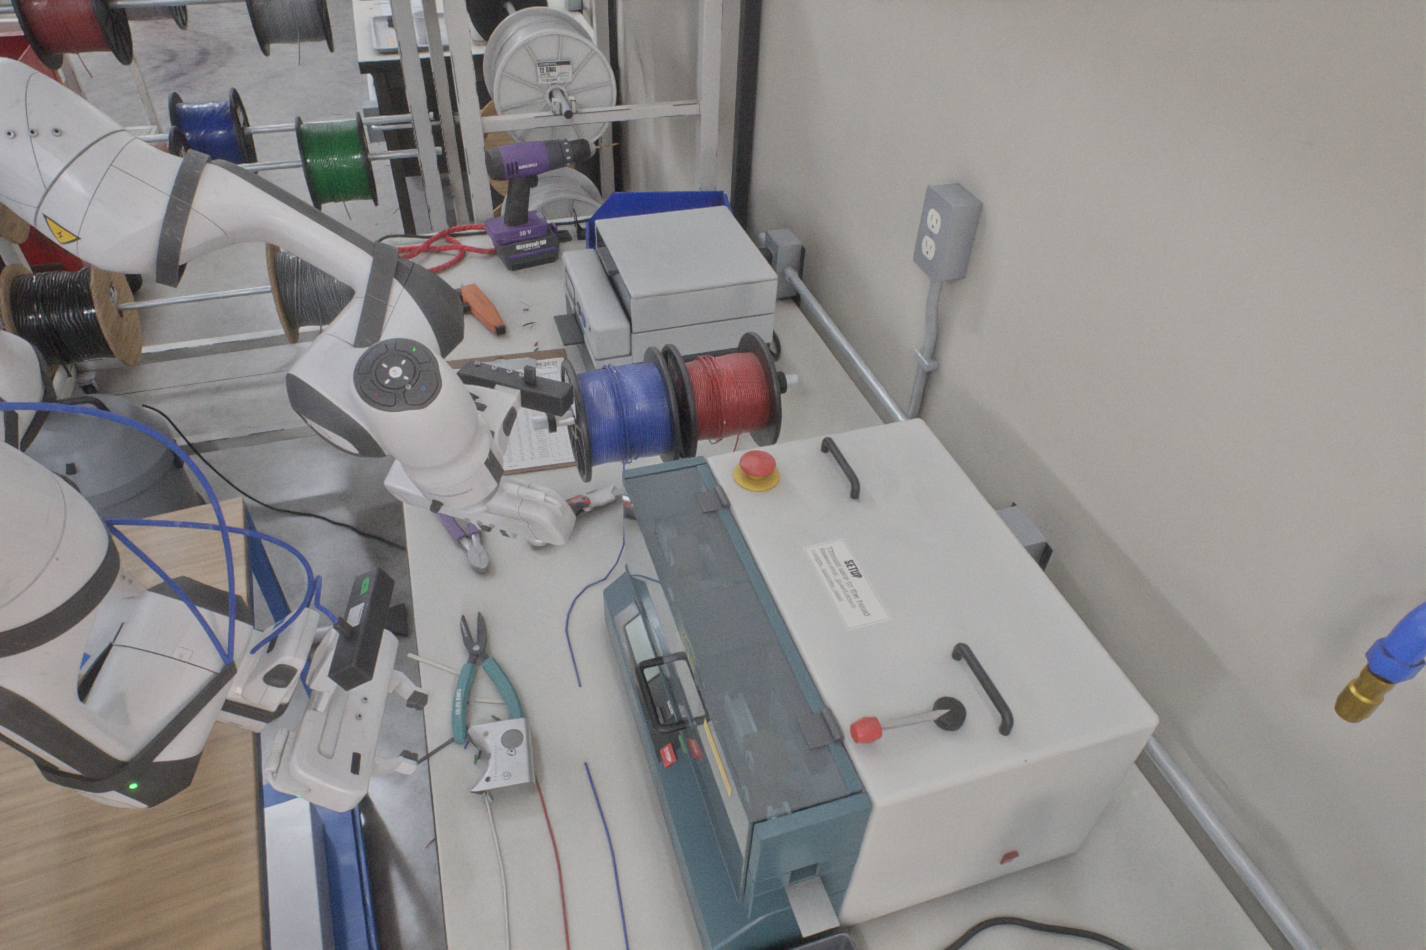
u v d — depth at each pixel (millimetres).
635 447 1178
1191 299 893
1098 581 1108
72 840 964
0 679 553
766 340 1504
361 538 2488
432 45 2705
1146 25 885
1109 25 931
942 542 925
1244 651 909
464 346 1608
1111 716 774
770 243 1710
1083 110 988
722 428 1212
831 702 777
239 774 1026
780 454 1022
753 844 706
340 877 1646
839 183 1590
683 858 869
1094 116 974
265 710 837
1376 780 794
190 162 759
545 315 1693
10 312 2314
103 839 966
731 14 1940
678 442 1168
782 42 1714
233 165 785
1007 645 828
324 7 2057
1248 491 869
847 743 749
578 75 1953
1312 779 858
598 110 1910
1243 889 969
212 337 3199
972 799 757
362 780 847
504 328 1629
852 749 744
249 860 953
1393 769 776
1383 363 721
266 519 2532
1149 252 934
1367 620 774
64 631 558
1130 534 1038
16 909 910
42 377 1027
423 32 2819
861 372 1471
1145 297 951
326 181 2224
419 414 744
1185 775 938
